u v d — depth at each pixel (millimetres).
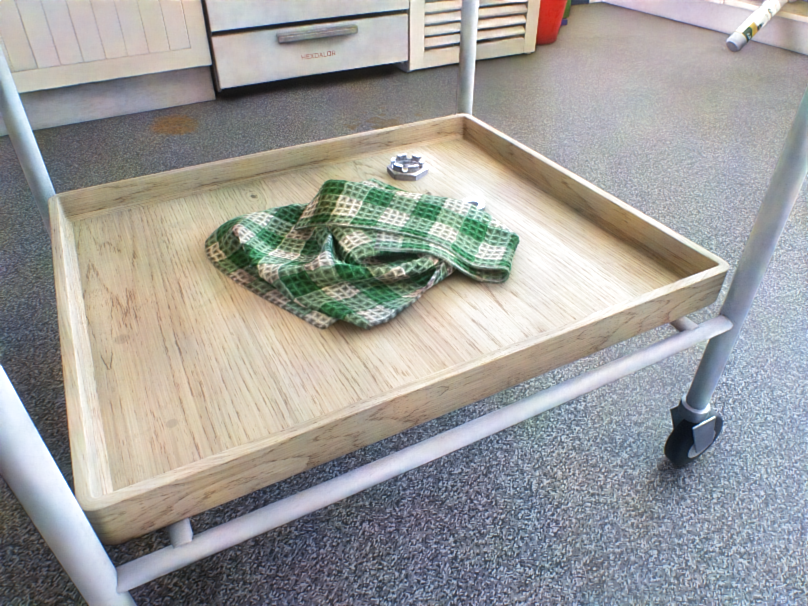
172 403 441
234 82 1661
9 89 582
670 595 564
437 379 417
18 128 602
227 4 1540
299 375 464
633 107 1658
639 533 617
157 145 1454
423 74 1908
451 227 596
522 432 727
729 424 734
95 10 1421
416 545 608
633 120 1576
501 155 786
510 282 563
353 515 637
